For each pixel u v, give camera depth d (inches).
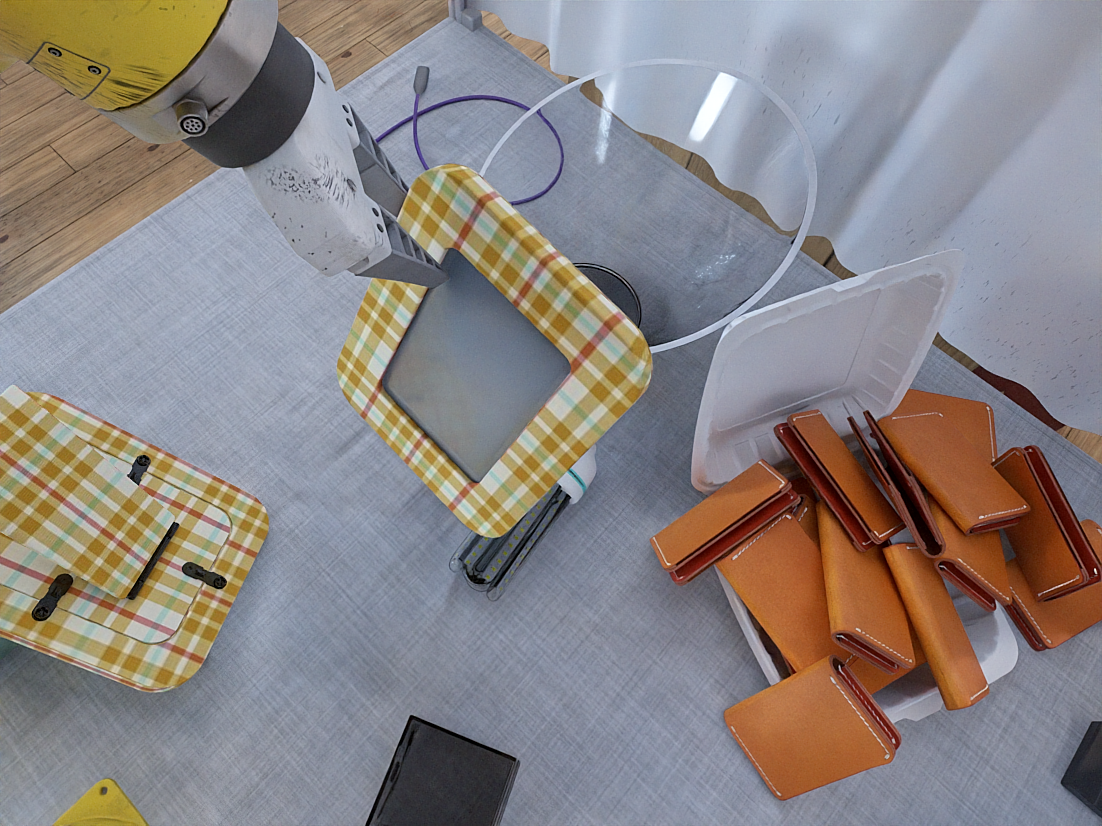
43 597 18.90
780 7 24.11
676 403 26.79
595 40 31.27
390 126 31.66
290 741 21.50
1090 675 23.48
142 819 20.34
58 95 72.96
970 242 25.55
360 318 18.19
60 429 19.64
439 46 33.86
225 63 9.72
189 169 69.94
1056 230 22.55
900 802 21.66
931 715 22.72
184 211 29.23
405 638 22.87
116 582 19.67
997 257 24.91
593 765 21.65
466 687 22.37
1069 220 22.05
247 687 22.05
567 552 24.27
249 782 21.00
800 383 23.38
